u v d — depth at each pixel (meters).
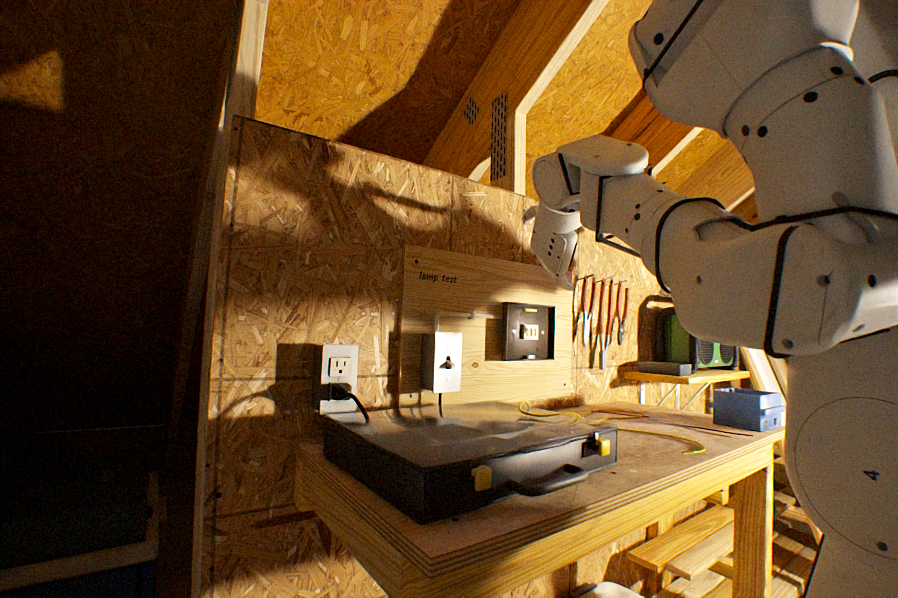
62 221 1.127
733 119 0.307
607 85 1.321
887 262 0.249
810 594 0.401
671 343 1.230
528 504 0.445
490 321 0.907
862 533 0.324
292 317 0.680
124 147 1.022
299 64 0.999
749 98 0.290
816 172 0.260
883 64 0.359
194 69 0.933
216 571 0.593
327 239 0.720
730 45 0.294
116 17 0.807
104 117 0.951
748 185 1.654
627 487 0.499
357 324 0.745
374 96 1.128
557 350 1.026
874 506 0.318
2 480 1.858
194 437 2.345
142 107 0.961
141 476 1.131
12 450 1.640
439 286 0.835
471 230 0.904
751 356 1.422
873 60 0.363
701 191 1.808
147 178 1.109
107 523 0.933
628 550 1.193
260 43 0.676
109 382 1.810
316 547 0.681
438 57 1.090
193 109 1.004
